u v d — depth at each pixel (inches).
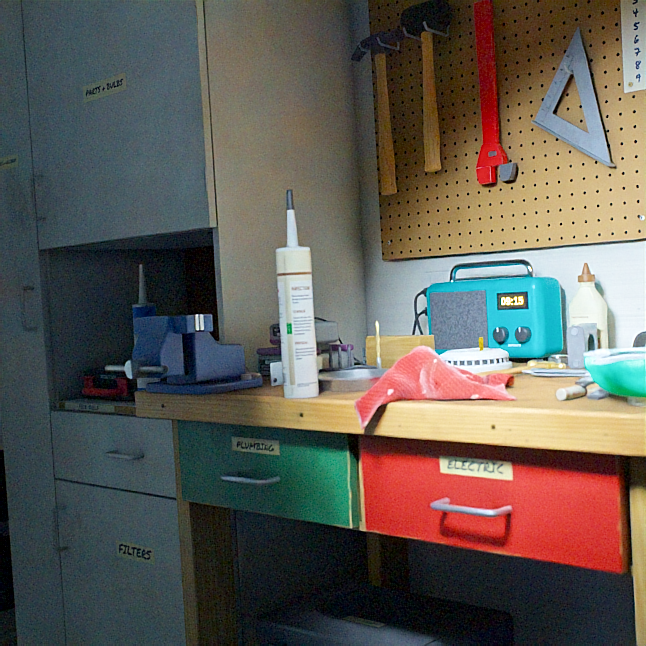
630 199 68.75
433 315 76.18
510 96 74.78
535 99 73.33
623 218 69.21
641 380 44.19
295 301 57.10
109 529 87.65
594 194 70.60
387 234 84.01
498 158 74.23
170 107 77.59
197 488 65.84
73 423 90.49
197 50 74.88
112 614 88.27
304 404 56.48
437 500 51.02
